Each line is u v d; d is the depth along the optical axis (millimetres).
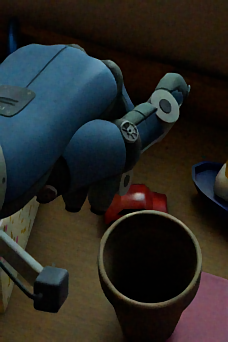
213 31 1197
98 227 1143
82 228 1142
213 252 1124
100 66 769
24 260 619
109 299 981
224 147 1225
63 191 733
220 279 1101
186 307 980
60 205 1162
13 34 1211
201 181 1160
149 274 1067
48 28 1291
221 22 1184
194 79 1211
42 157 701
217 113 1228
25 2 1275
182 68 1253
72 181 731
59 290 592
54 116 718
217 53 1217
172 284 1056
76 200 845
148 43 1246
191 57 1236
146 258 1056
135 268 1060
